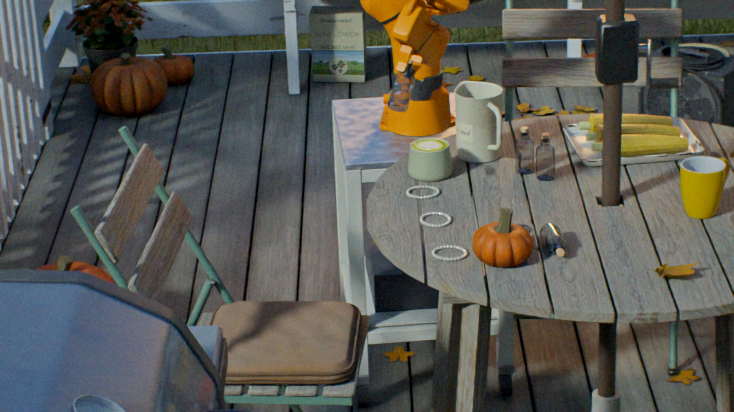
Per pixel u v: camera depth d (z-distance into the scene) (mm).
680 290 3305
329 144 5948
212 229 5359
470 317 3446
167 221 3696
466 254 3465
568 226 3579
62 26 6596
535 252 3475
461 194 3743
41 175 5789
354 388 3545
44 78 5938
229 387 3561
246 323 3703
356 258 4200
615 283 3340
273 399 3555
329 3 6694
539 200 3701
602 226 3573
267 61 6729
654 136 3874
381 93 6371
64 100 6420
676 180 3770
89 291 2427
